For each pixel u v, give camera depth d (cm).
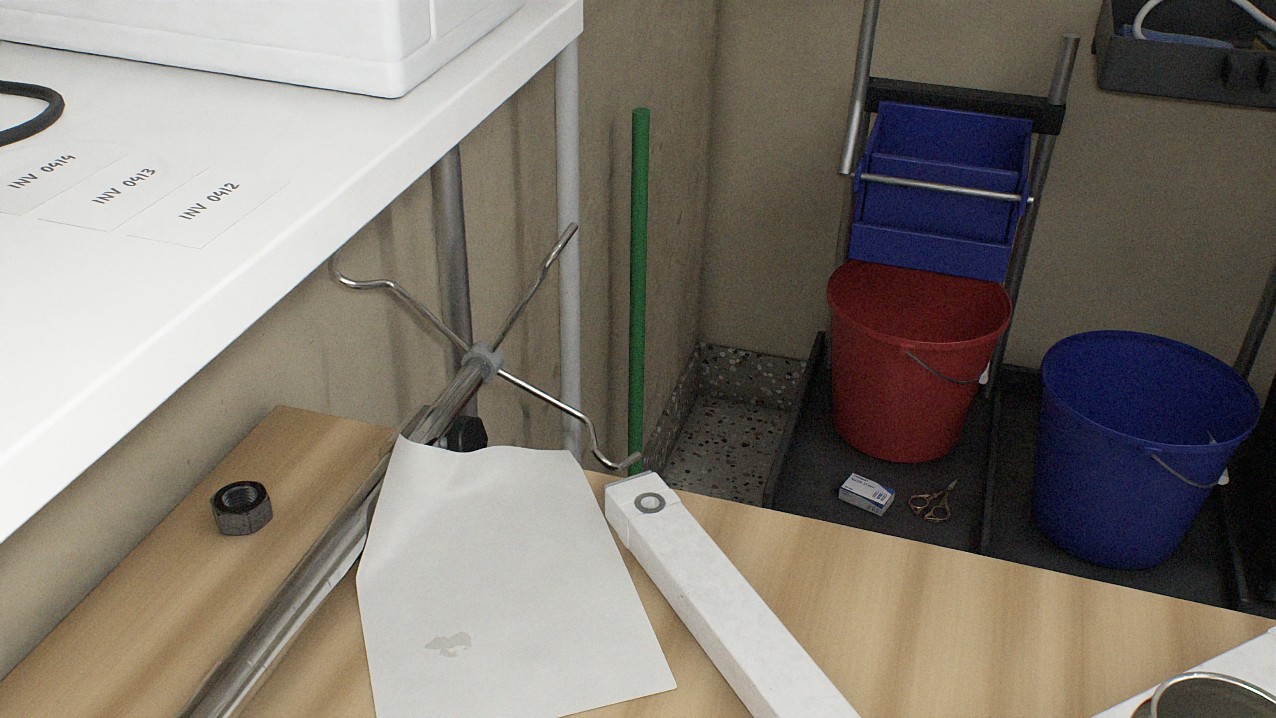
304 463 73.4
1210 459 153.4
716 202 207.0
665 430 205.0
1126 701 56.2
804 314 213.8
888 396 178.2
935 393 176.5
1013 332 203.3
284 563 65.9
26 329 30.5
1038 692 59.5
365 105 44.1
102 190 37.3
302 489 71.3
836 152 195.4
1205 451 150.9
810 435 192.2
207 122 42.3
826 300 210.9
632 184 145.4
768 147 198.5
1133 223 187.1
